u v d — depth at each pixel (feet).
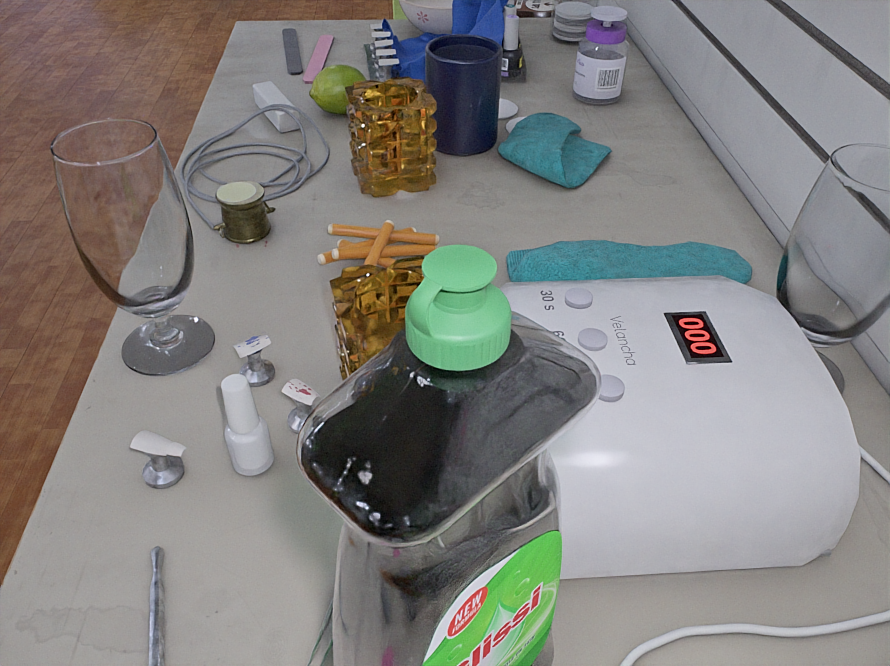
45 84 10.331
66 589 1.401
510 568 0.923
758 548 1.393
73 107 9.790
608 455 1.322
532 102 3.068
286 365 1.867
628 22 3.707
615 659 1.312
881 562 1.464
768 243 2.303
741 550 1.393
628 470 1.315
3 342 6.310
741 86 2.537
